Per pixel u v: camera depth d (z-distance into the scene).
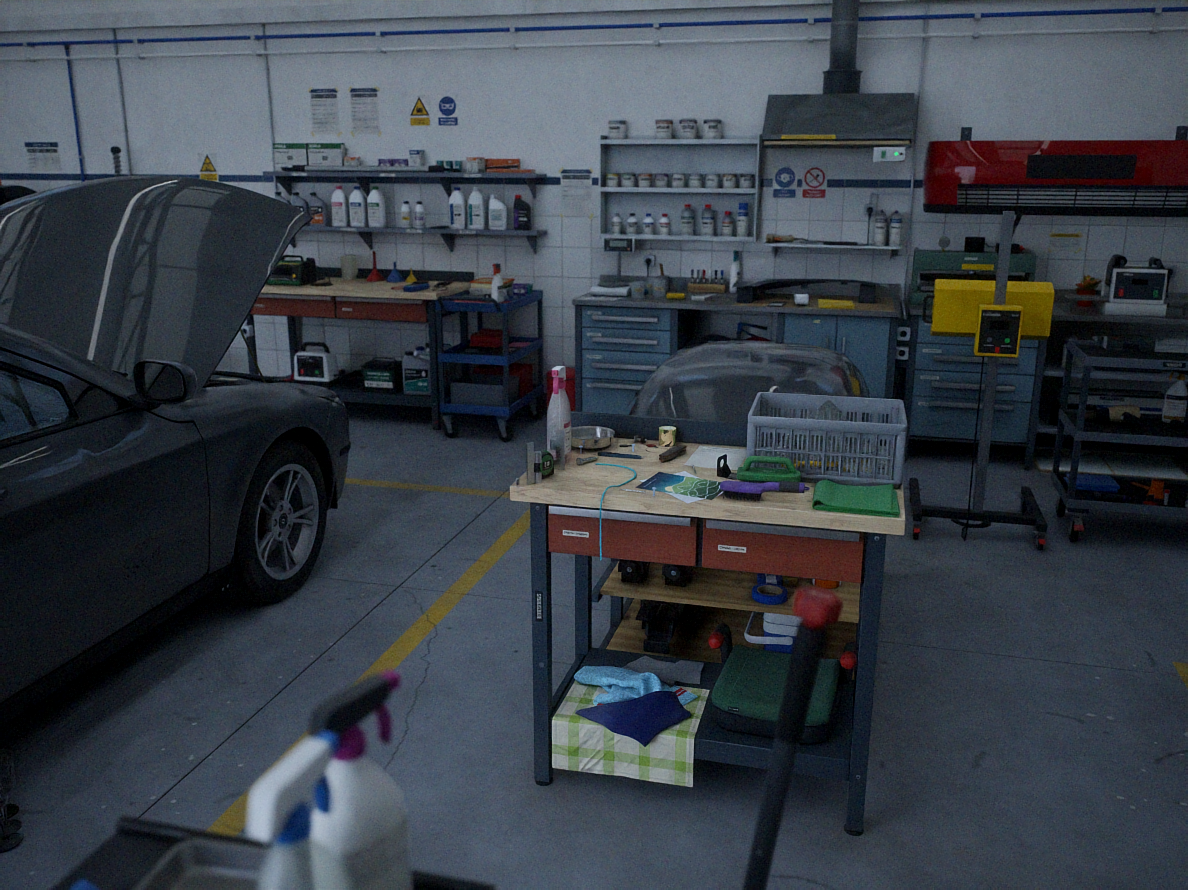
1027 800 2.841
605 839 2.673
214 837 1.144
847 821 2.687
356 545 4.702
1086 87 5.785
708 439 3.024
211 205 4.257
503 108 6.663
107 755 3.044
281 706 3.318
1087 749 3.088
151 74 7.243
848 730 2.792
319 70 6.917
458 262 7.011
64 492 2.894
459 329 7.135
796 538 2.521
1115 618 3.972
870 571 2.500
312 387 4.316
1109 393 5.965
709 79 6.292
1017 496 5.412
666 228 6.484
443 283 6.776
